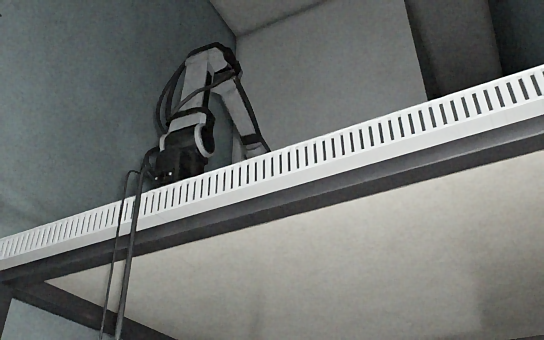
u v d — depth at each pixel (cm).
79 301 108.9
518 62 202.3
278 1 254.0
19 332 112.6
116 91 166.8
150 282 103.3
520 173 72.5
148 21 196.4
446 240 89.1
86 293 107.9
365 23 233.7
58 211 131.7
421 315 119.9
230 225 76.8
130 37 182.5
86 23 162.3
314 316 120.1
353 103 213.6
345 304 113.9
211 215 77.1
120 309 66.6
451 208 80.2
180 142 93.5
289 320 122.3
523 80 59.2
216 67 110.0
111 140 158.0
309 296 109.9
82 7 162.6
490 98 60.0
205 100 101.8
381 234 87.1
